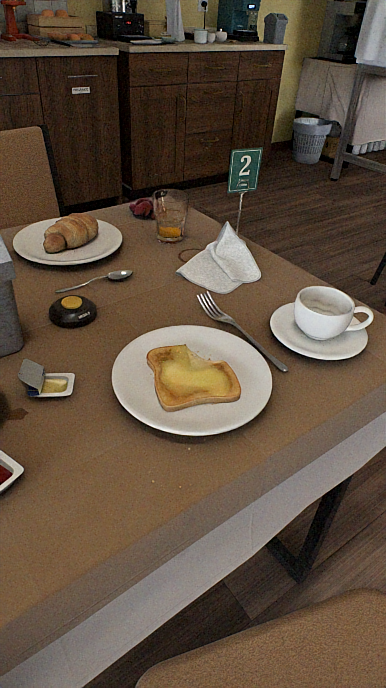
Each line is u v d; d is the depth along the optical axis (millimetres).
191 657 592
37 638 384
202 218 997
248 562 1154
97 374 580
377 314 721
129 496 442
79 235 810
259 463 484
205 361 574
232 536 549
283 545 1161
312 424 528
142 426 514
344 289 2272
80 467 466
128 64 2550
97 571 392
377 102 3678
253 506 547
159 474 464
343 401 561
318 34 3858
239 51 2896
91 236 838
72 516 423
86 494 442
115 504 435
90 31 2812
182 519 440
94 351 616
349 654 601
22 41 2423
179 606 534
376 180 3695
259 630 621
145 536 414
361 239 2760
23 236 846
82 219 826
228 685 568
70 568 385
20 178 1197
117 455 480
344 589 1112
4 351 591
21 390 551
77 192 2697
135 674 955
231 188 755
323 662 592
